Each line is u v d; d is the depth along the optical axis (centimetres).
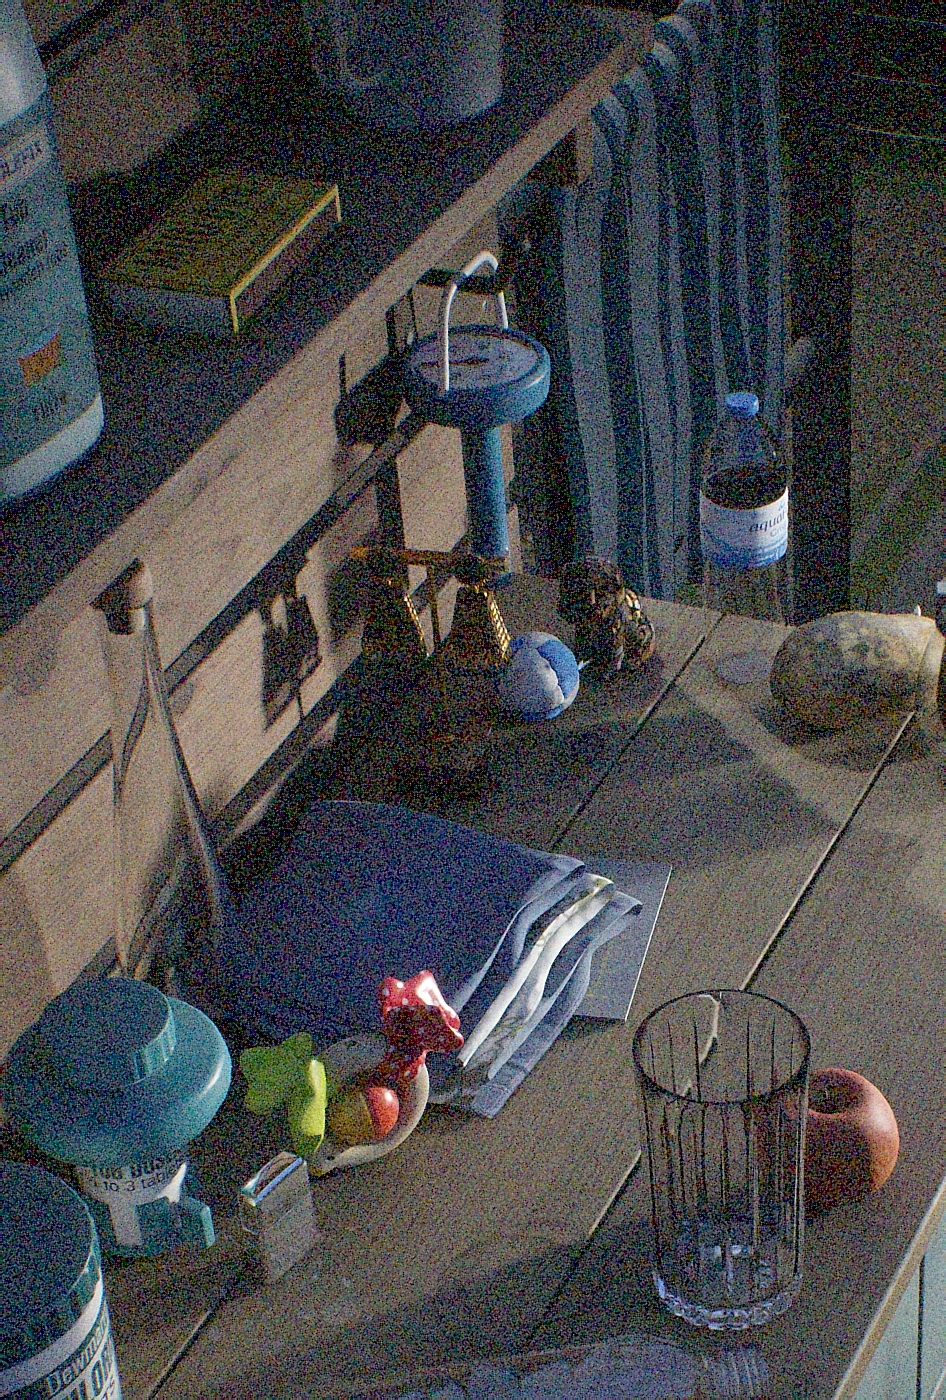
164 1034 137.4
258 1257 141.6
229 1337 140.2
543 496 214.5
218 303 131.6
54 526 121.5
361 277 137.1
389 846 163.5
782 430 246.9
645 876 165.1
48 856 147.5
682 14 212.1
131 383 130.3
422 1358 138.8
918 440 375.9
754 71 222.0
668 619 185.1
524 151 148.2
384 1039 145.5
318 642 169.1
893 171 434.2
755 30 220.4
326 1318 140.9
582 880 160.9
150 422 127.6
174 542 151.7
